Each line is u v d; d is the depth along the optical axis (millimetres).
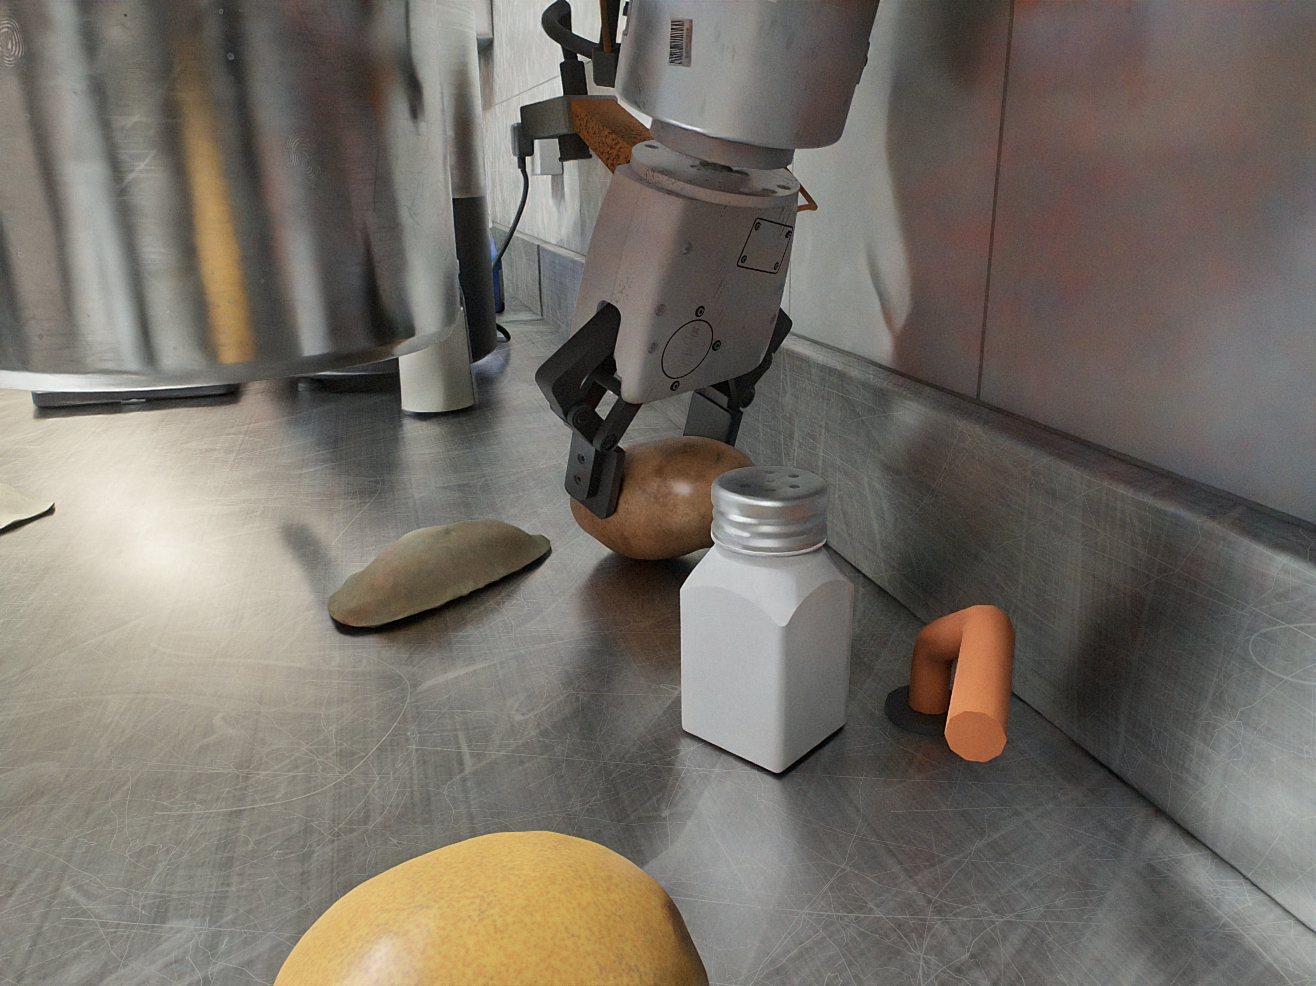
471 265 945
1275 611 263
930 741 354
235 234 373
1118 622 321
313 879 290
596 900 186
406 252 429
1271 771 270
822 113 382
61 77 342
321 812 321
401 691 394
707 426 531
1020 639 373
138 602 480
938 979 251
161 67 348
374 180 407
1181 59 298
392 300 425
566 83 481
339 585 495
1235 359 290
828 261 539
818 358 521
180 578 507
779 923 270
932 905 276
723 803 321
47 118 346
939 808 317
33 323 370
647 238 406
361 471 682
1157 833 303
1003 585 380
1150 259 318
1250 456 289
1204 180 294
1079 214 347
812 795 325
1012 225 383
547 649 426
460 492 634
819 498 322
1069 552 341
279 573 511
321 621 456
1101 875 286
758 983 251
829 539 528
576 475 477
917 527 438
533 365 1034
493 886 183
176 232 365
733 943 264
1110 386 341
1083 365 353
